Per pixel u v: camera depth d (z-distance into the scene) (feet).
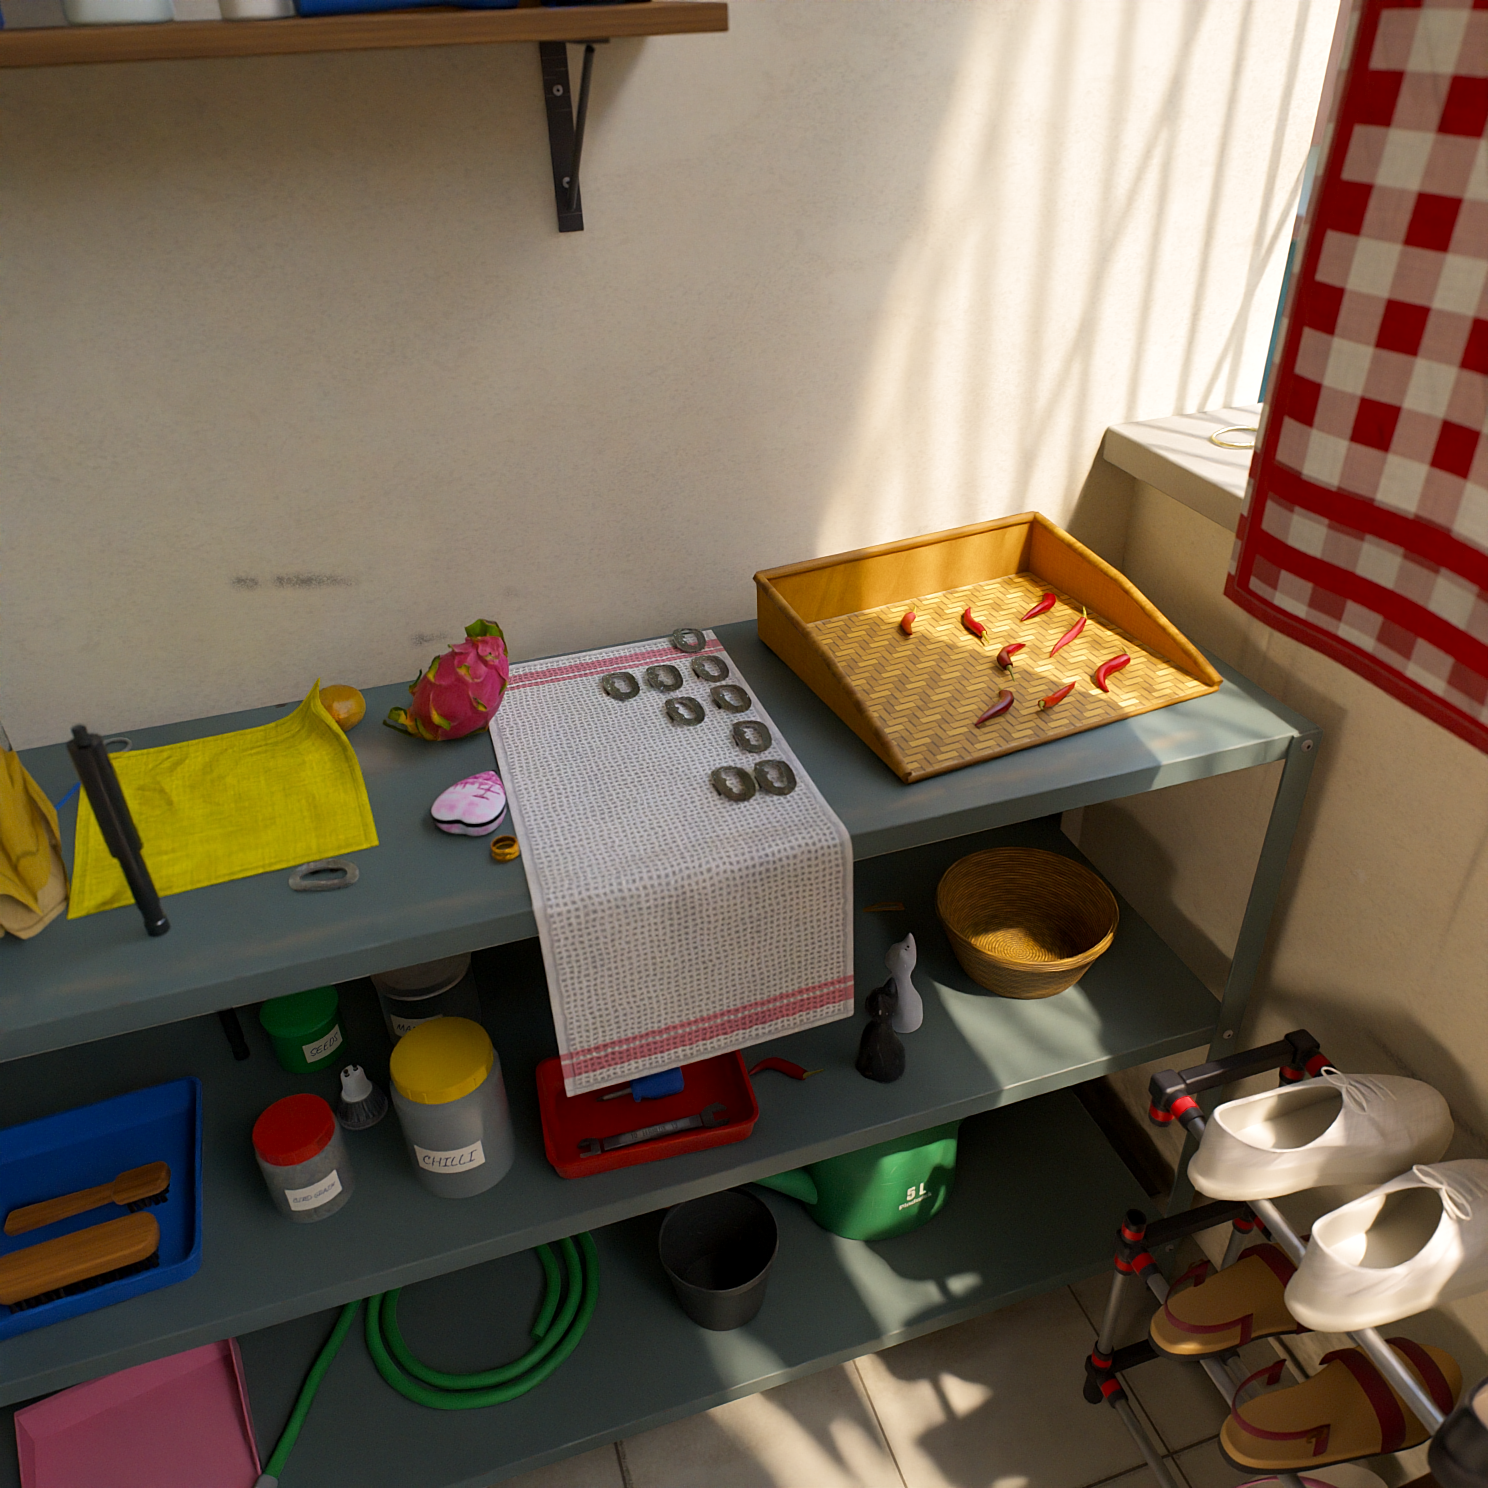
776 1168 3.764
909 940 4.033
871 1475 4.397
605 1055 3.230
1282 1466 3.385
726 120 3.401
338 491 3.598
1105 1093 5.680
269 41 2.442
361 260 3.294
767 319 3.738
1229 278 4.180
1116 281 4.049
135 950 2.839
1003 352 4.053
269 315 3.293
